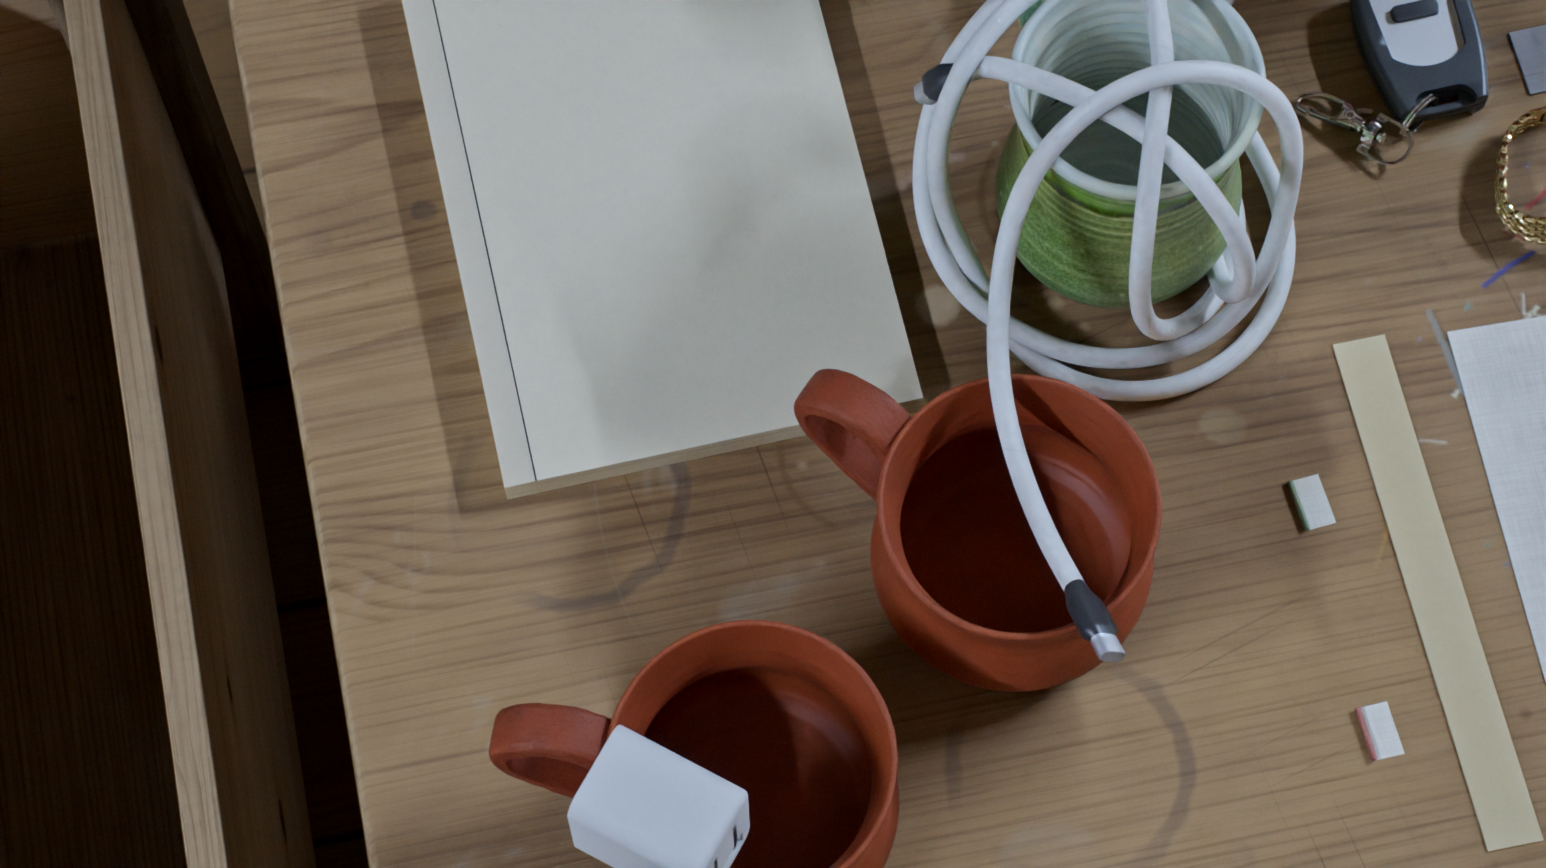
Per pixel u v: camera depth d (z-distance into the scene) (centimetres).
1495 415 123.4
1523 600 120.5
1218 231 121.1
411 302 125.6
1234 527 121.8
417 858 117.1
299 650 213.4
